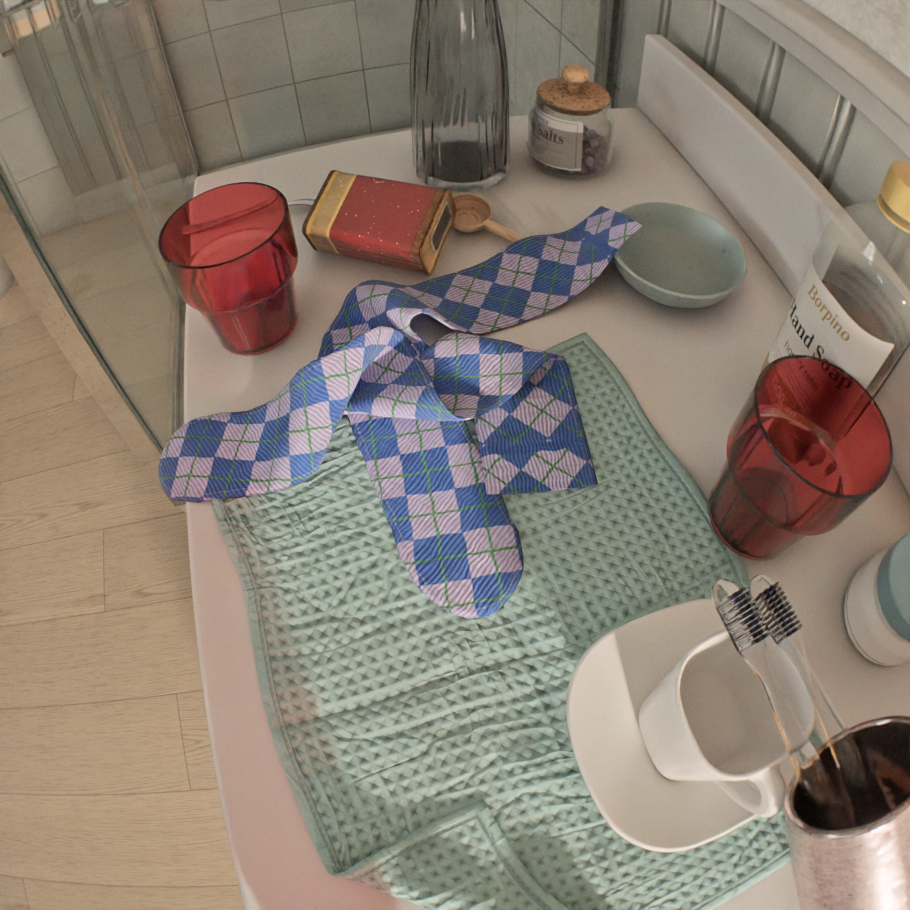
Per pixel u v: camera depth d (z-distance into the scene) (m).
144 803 0.995
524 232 0.489
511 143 0.559
